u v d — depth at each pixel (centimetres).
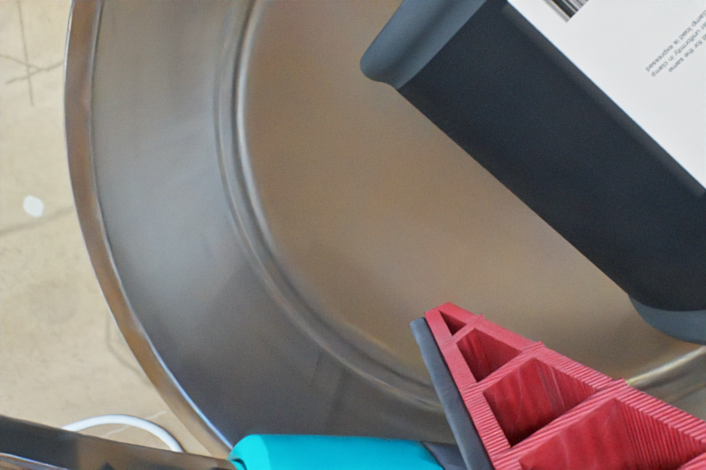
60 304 25.6
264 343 20.3
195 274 18.5
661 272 13.0
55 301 25.6
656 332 21.7
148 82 15.9
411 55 12.0
